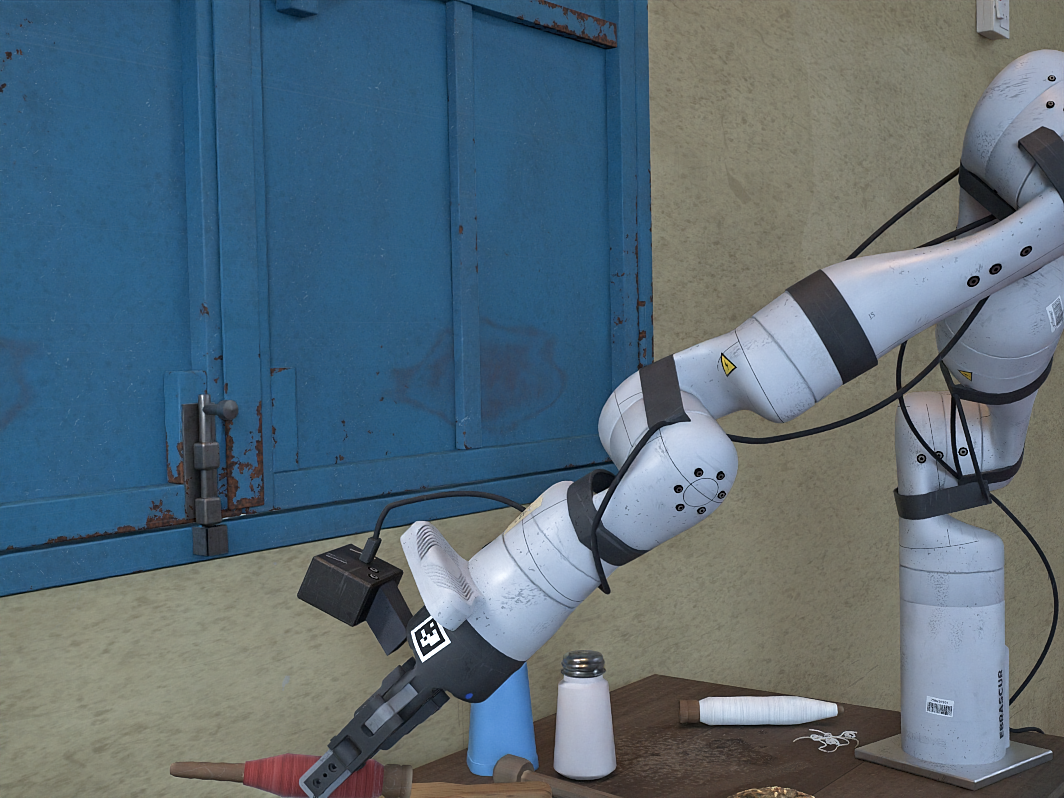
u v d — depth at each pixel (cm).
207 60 108.0
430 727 130.7
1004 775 117.2
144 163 105.6
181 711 106.7
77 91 100.7
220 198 108.6
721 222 176.2
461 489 133.9
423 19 131.7
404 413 130.0
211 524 106.8
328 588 89.2
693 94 170.1
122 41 103.9
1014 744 124.3
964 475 117.3
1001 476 117.6
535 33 146.4
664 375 85.7
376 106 126.5
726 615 178.1
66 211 100.1
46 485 98.9
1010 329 97.7
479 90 138.8
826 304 82.8
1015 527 275.9
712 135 174.1
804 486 196.7
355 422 124.7
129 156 104.5
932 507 118.0
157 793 104.9
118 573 101.7
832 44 203.1
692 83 169.9
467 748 129.7
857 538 212.1
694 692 148.7
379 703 85.1
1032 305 96.7
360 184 124.9
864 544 214.3
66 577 98.1
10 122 96.4
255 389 111.7
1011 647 274.4
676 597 167.8
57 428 99.6
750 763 123.1
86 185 101.4
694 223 170.6
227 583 110.4
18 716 95.3
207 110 108.1
